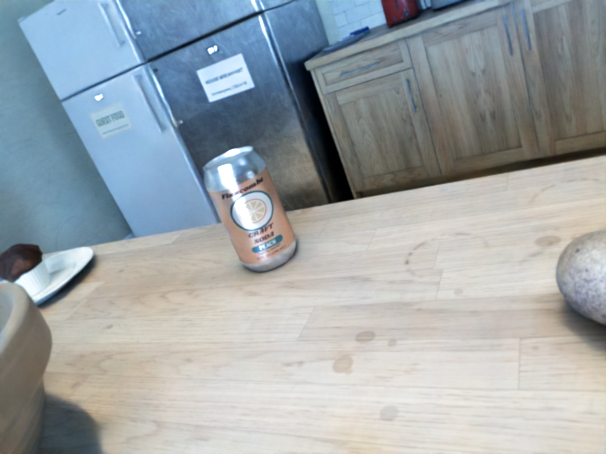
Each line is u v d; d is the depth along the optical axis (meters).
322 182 2.556
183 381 0.382
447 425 0.257
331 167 2.682
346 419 0.287
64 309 0.616
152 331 0.475
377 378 0.307
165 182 2.984
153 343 0.453
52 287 0.664
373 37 2.252
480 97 2.204
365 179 2.637
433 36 2.144
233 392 0.347
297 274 0.469
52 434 0.381
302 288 0.442
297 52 2.504
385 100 2.383
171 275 0.585
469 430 0.249
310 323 0.388
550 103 2.101
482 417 0.253
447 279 0.373
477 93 2.201
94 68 2.749
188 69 2.511
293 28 2.501
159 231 3.235
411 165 2.501
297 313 0.408
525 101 2.130
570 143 2.143
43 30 2.753
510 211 0.427
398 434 0.264
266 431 0.302
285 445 0.286
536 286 0.328
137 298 0.561
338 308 0.392
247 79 2.406
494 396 0.262
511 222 0.411
